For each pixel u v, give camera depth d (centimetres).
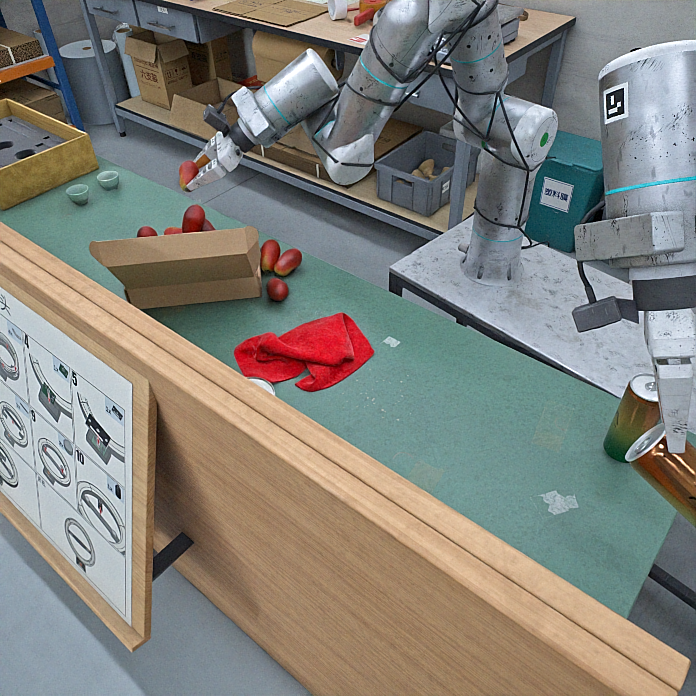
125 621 63.1
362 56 110.5
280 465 39.2
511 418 100.8
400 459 95.4
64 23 378.8
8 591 81.3
